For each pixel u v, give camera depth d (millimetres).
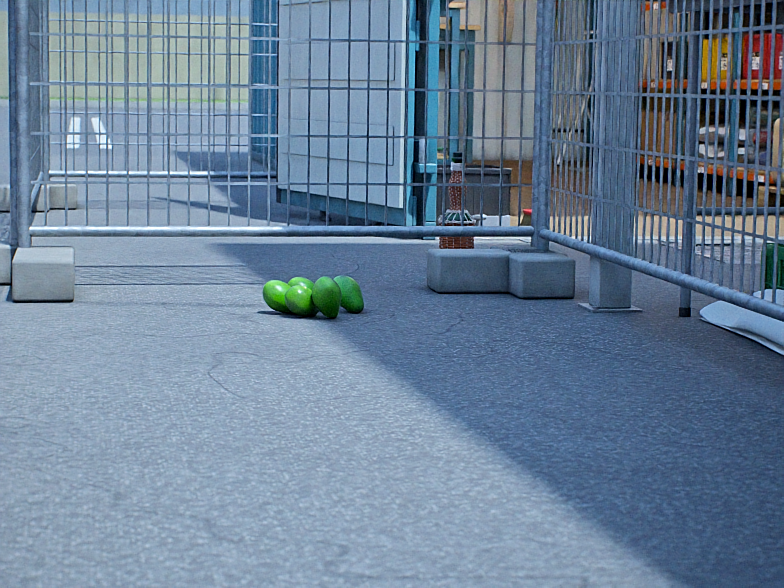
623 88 3921
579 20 11868
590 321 3799
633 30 3909
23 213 4208
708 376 3098
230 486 2197
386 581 1789
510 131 11850
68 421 2597
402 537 1964
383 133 5771
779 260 3810
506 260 4271
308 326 3649
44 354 3223
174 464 2318
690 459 2402
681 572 1841
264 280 4481
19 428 2540
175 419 2626
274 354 3267
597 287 3978
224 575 1802
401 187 5689
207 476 2251
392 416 2677
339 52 6079
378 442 2481
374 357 3251
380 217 5869
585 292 4333
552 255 4243
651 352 3368
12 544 1908
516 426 2614
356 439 2500
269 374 3043
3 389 2855
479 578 1806
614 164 3938
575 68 4108
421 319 3786
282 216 6625
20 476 2234
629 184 3701
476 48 11739
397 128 5685
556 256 4220
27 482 2202
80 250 5186
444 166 4396
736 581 1811
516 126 11853
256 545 1920
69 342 3375
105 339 3421
